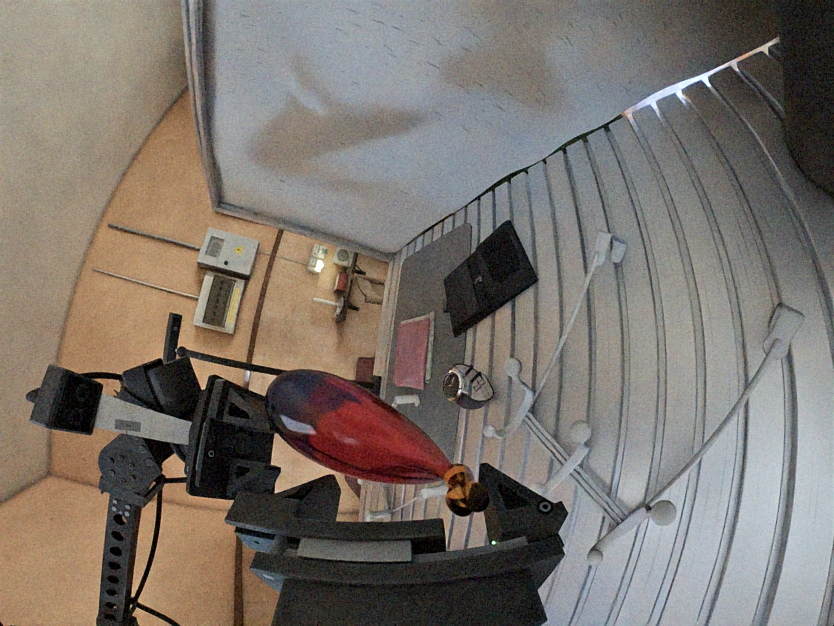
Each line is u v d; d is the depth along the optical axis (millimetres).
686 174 179
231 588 551
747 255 125
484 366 407
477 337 437
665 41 131
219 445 154
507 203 439
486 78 263
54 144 384
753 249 120
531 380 329
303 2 161
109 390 830
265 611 506
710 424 133
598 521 189
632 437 196
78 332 750
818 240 68
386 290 812
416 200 558
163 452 175
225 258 1256
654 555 125
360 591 51
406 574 55
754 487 82
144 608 114
